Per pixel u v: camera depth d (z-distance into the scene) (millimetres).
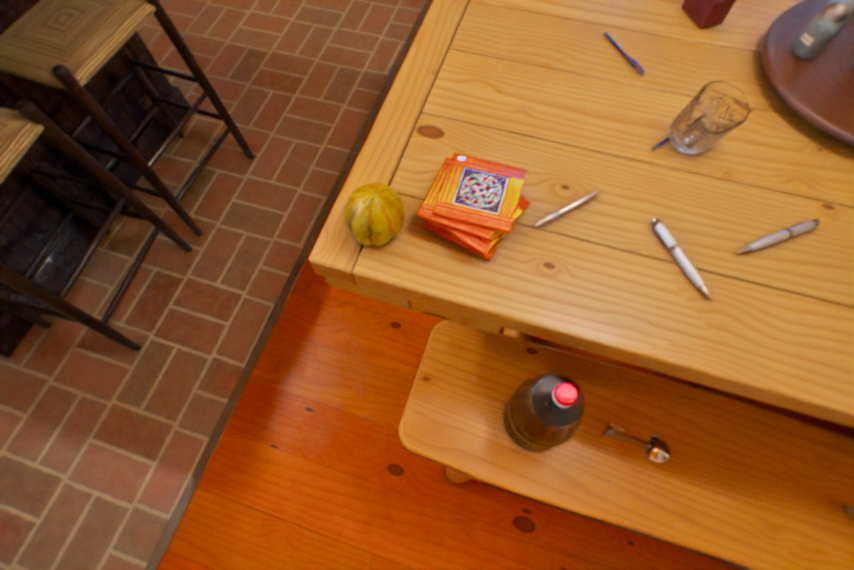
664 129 791
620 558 1167
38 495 1265
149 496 1257
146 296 1523
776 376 603
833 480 824
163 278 1551
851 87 771
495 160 770
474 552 1181
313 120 1846
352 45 2036
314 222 1633
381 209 639
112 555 1198
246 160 1765
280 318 1477
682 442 858
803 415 1309
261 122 1849
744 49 874
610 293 660
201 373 1404
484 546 1187
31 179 1316
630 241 697
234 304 1503
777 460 840
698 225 706
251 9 2163
